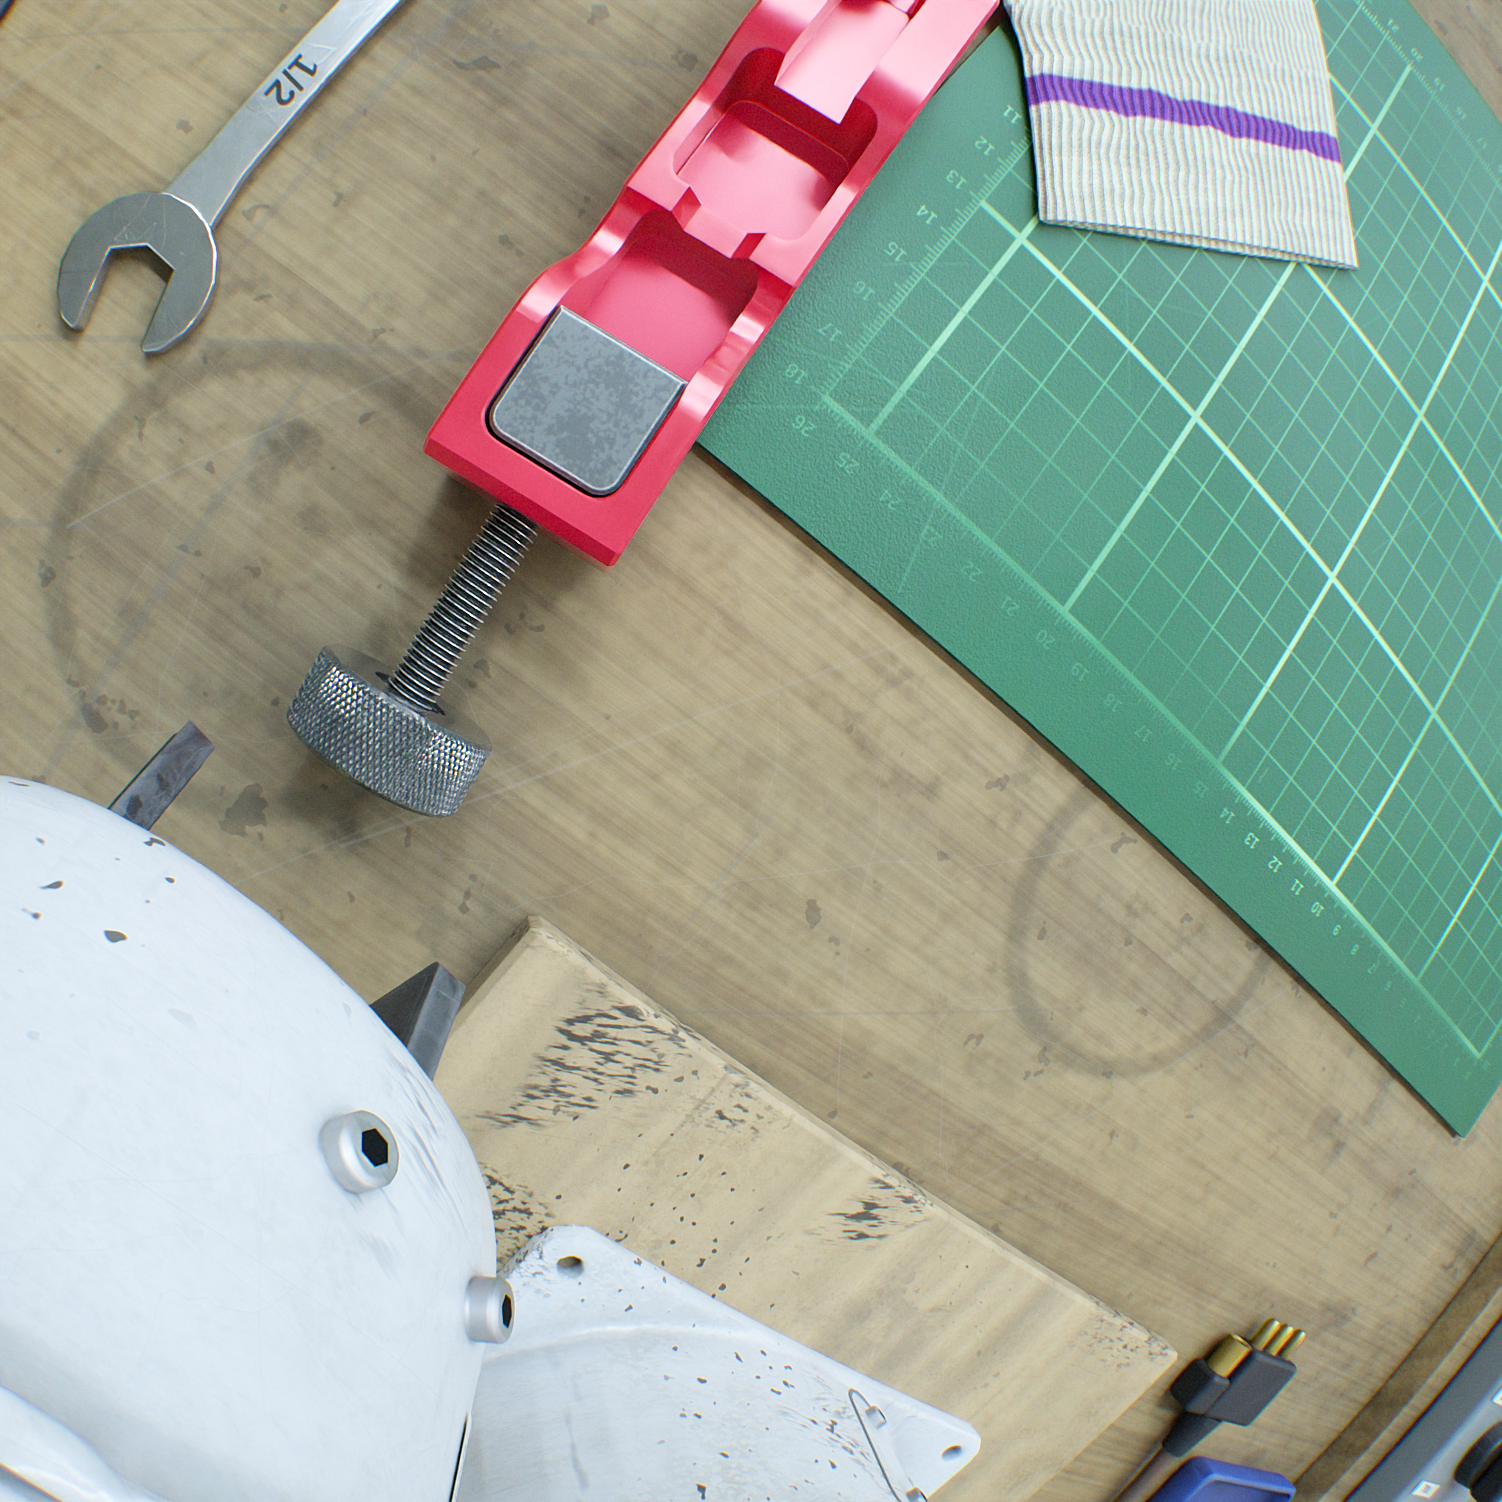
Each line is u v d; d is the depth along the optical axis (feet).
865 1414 0.660
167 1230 0.188
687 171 0.583
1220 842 0.729
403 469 0.585
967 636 0.661
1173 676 0.698
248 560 0.573
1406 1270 0.901
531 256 0.580
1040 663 0.675
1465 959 0.820
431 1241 0.257
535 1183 0.633
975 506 0.649
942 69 0.518
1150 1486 0.870
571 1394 0.581
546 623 0.616
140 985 0.223
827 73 0.554
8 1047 0.188
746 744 0.652
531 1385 0.592
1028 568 0.663
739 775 0.654
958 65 0.612
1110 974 0.736
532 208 0.575
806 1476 0.534
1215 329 0.668
